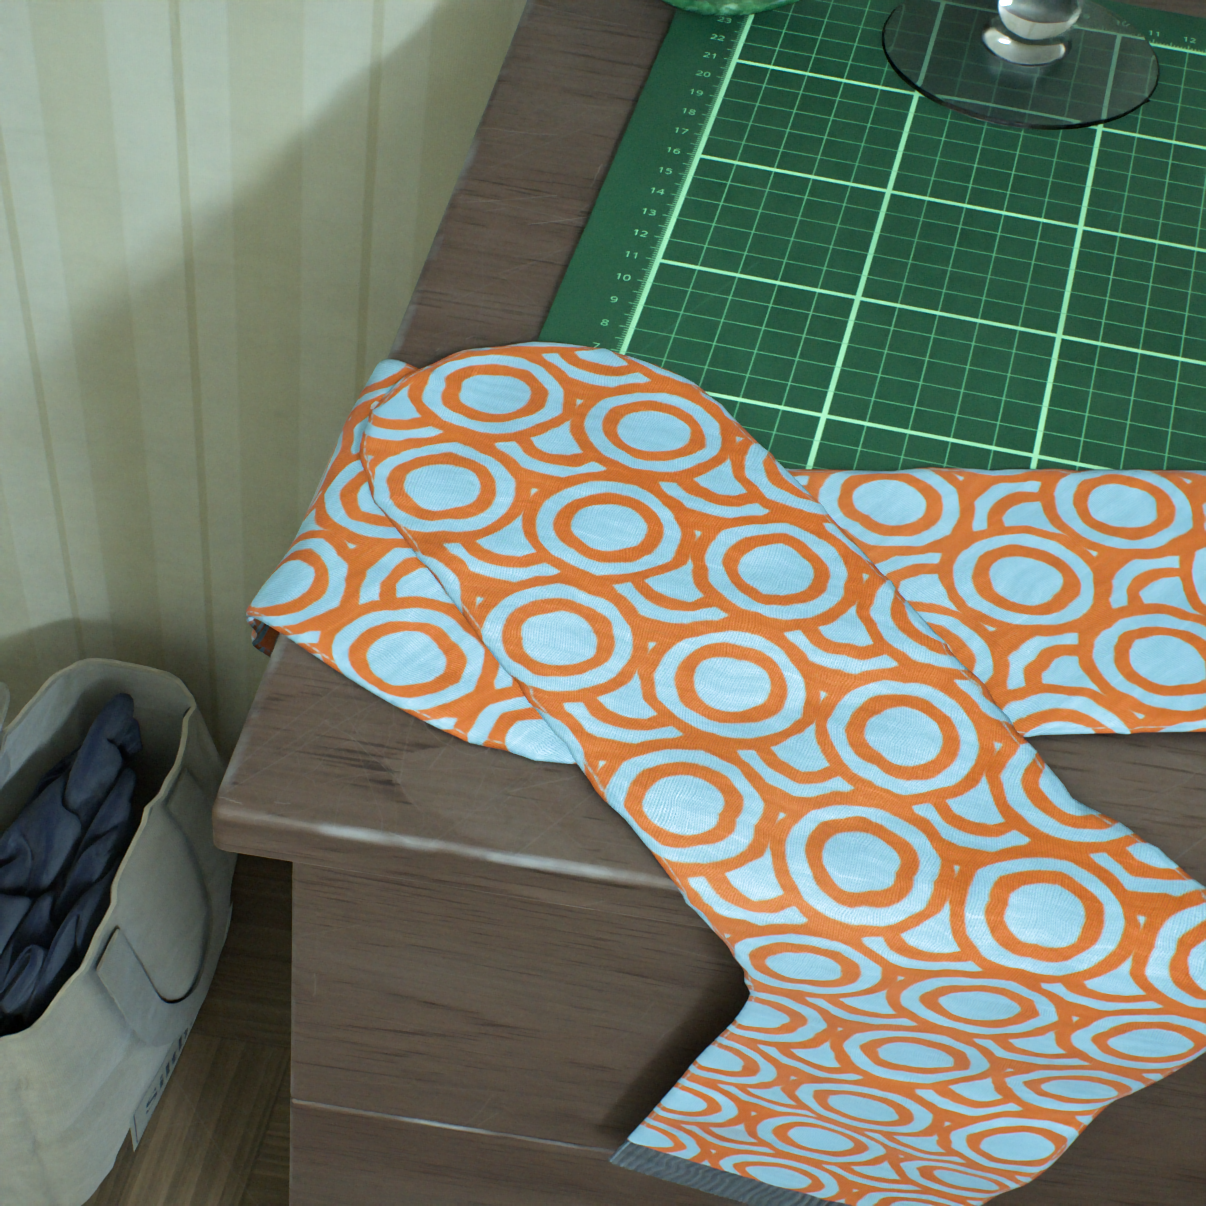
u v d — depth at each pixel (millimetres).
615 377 551
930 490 537
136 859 1014
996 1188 580
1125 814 488
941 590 517
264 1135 1224
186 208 860
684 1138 602
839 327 574
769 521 523
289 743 478
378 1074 630
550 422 537
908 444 550
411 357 555
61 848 1035
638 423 541
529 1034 585
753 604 506
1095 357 576
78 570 1114
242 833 471
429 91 786
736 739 485
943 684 499
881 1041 512
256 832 470
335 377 942
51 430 1007
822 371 563
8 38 792
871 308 579
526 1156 678
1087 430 559
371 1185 729
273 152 825
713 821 471
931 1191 595
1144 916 466
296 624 496
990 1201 653
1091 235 607
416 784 474
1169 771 497
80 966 968
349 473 526
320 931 543
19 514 1075
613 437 536
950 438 552
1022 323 582
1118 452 555
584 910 509
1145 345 581
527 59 635
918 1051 514
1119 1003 474
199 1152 1214
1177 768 498
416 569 507
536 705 487
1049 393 566
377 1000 579
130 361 953
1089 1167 615
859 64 645
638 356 559
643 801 474
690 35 646
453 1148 681
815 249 592
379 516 516
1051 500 539
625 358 556
